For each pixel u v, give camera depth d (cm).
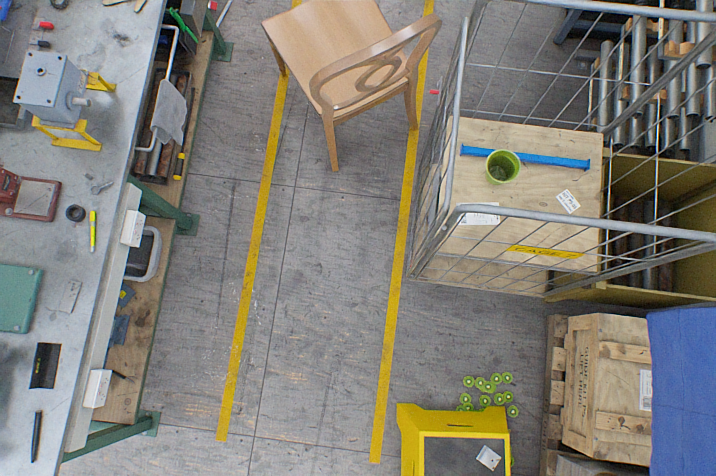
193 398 262.9
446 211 133.6
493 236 195.9
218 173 285.6
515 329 268.5
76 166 192.4
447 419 240.9
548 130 203.9
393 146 288.0
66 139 193.9
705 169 224.7
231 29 302.3
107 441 215.9
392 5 304.7
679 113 219.7
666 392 186.3
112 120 195.8
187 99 268.3
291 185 284.1
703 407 166.2
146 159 257.9
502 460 222.5
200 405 262.2
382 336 268.2
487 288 255.1
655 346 195.7
